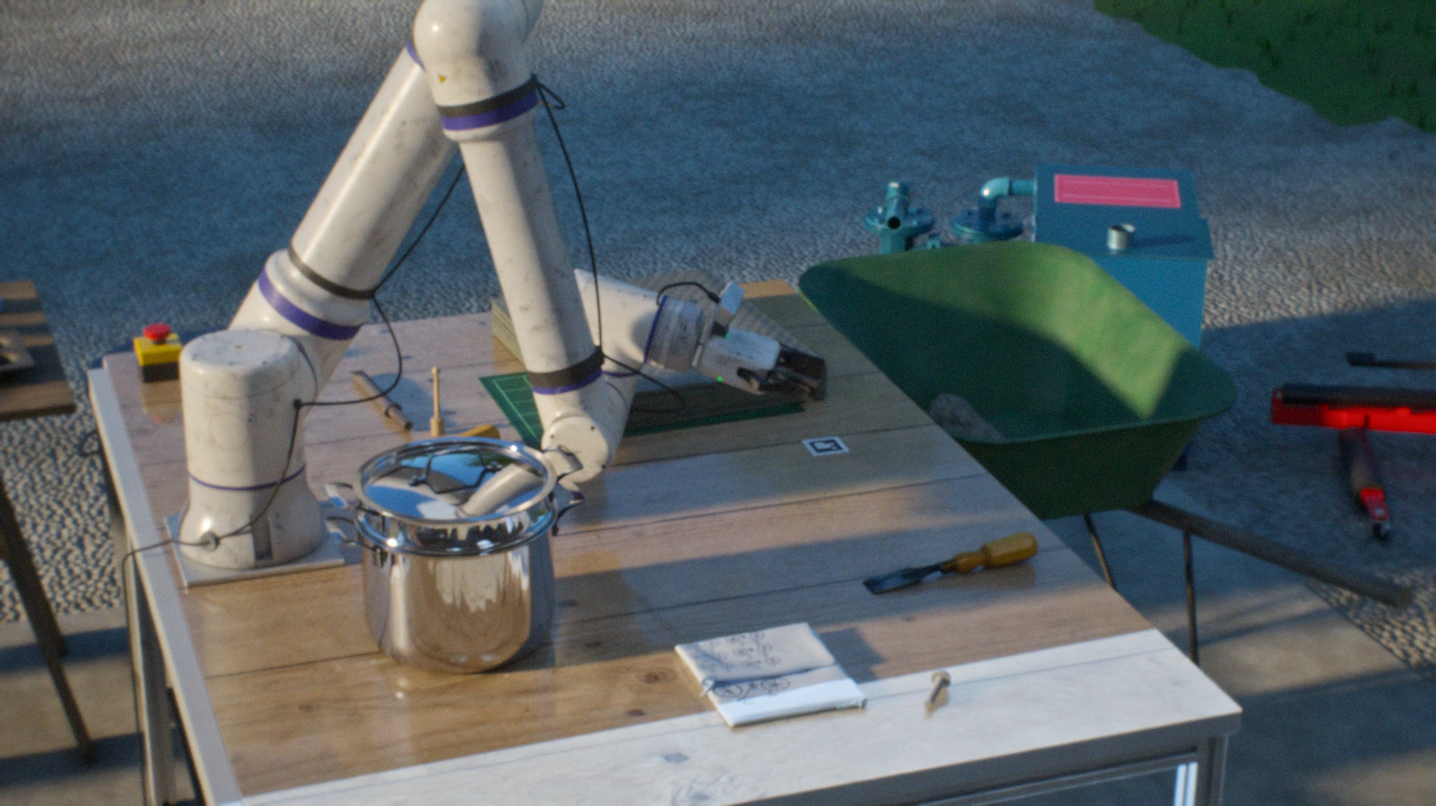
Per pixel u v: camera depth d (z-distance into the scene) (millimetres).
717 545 3418
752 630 3190
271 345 3299
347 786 2829
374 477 3090
